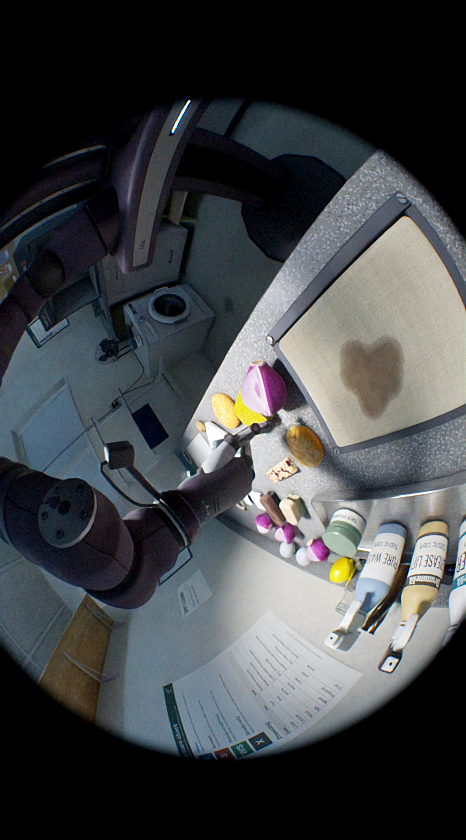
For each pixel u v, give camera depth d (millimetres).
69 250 135
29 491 61
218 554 948
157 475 1487
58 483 76
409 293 51
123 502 1297
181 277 1476
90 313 1444
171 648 389
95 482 1357
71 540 54
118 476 1352
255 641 314
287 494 418
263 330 231
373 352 106
